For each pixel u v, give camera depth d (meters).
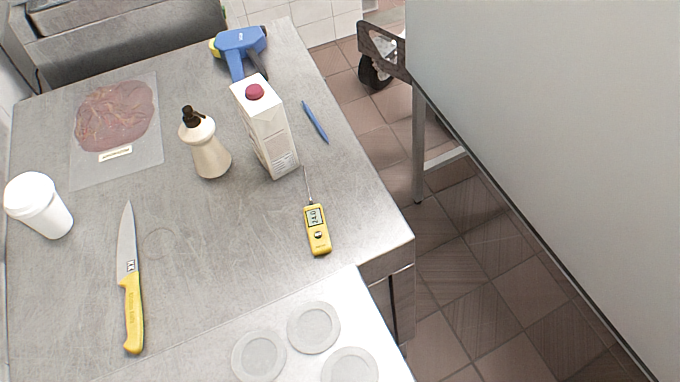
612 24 0.656
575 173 0.859
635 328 0.861
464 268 1.724
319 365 0.670
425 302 1.627
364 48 2.044
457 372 1.473
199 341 0.674
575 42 0.736
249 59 1.178
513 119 0.980
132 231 0.830
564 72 0.785
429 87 1.299
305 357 0.676
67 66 1.099
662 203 0.692
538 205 1.017
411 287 1.045
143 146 0.971
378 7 2.764
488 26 0.935
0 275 0.254
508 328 1.582
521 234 1.837
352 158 0.996
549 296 1.670
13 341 0.668
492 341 1.548
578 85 0.766
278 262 0.826
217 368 0.650
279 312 0.719
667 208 0.686
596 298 0.945
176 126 1.015
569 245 0.964
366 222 0.896
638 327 0.851
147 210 0.869
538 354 1.527
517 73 0.907
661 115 0.637
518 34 0.859
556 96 0.827
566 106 0.813
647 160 0.689
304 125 1.046
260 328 0.699
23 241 0.791
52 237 0.796
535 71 0.855
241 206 0.896
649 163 0.688
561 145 0.866
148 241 0.826
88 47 1.102
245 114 0.833
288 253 0.840
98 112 0.988
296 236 0.864
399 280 0.983
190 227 0.855
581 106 0.778
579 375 1.484
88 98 1.010
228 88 1.105
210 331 0.686
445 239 1.799
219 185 0.924
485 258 1.756
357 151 1.009
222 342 0.677
